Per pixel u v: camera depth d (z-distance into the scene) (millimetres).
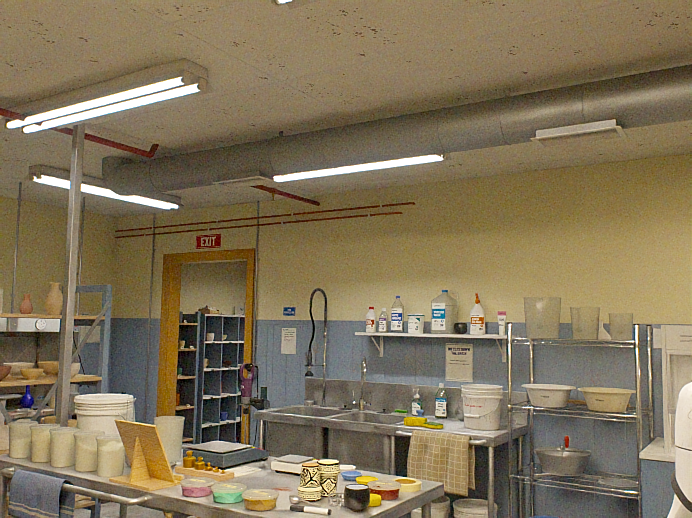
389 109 3092
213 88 2859
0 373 3267
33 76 2757
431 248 4564
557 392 3663
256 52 2475
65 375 3093
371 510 2113
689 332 3207
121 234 6333
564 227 4091
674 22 2177
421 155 3005
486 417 3858
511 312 4221
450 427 3962
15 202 5505
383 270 4753
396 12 2142
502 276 4275
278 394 5155
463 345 4372
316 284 5057
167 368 5854
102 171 4091
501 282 4275
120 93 2734
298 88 2841
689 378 3525
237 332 7257
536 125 2655
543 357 4087
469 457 3656
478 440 3642
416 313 4581
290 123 3332
